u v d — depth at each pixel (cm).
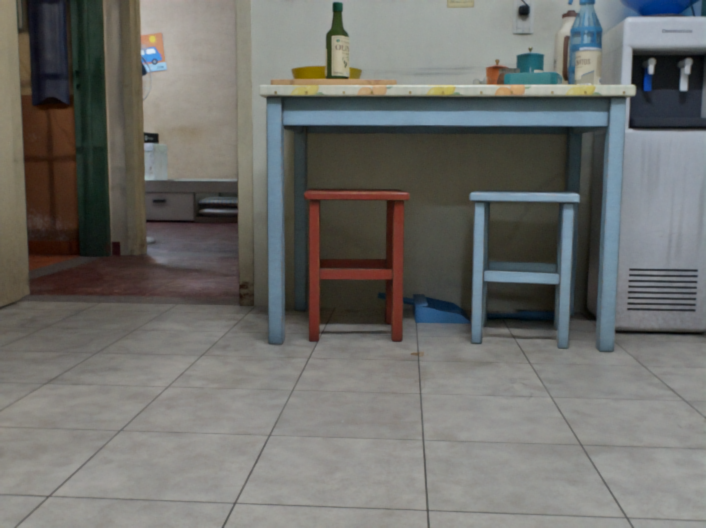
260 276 281.3
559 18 262.8
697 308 235.2
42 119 432.2
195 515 113.2
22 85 430.5
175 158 778.1
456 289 276.9
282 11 269.0
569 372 193.8
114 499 118.5
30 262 403.2
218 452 138.2
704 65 236.2
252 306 281.6
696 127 231.8
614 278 212.7
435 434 148.2
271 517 112.8
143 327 243.9
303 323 251.8
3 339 225.9
